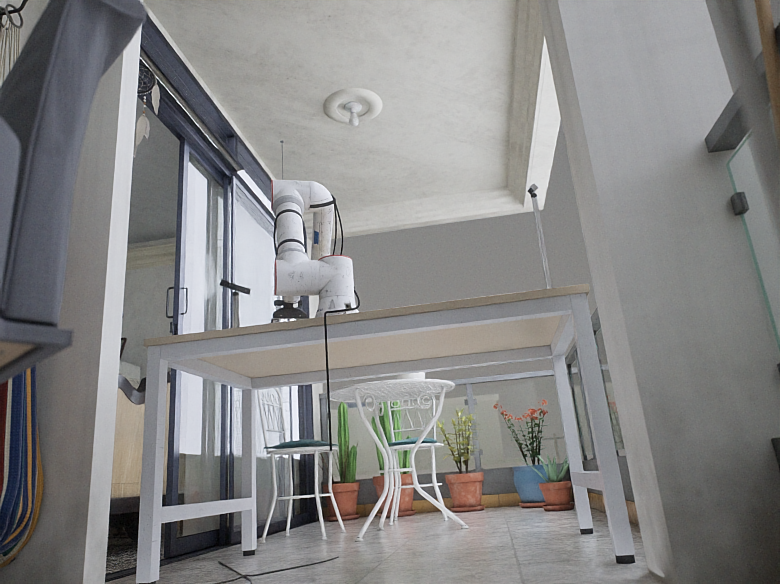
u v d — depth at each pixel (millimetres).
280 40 2965
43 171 797
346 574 1688
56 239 788
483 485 4288
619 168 1385
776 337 1213
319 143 3886
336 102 3448
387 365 2507
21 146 808
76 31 851
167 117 2923
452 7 2844
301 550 2419
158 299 5181
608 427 1593
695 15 1471
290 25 2874
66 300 1641
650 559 1310
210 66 3106
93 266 1659
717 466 1168
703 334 1246
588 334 1675
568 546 1898
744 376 1208
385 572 1667
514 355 2423
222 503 2188
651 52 1461
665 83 1430
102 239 1681
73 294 1643
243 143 3719
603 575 1364
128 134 1845
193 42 2932
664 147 1382
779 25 1015
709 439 1185
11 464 1351
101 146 1780
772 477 1147
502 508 4061
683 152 1371
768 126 340
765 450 1162
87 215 1714
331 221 2271
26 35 1877
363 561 1934
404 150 4050
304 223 4932
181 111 2906
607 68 1468
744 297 1254
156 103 2008
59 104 826
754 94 348
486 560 1740
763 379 1201
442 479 4347
